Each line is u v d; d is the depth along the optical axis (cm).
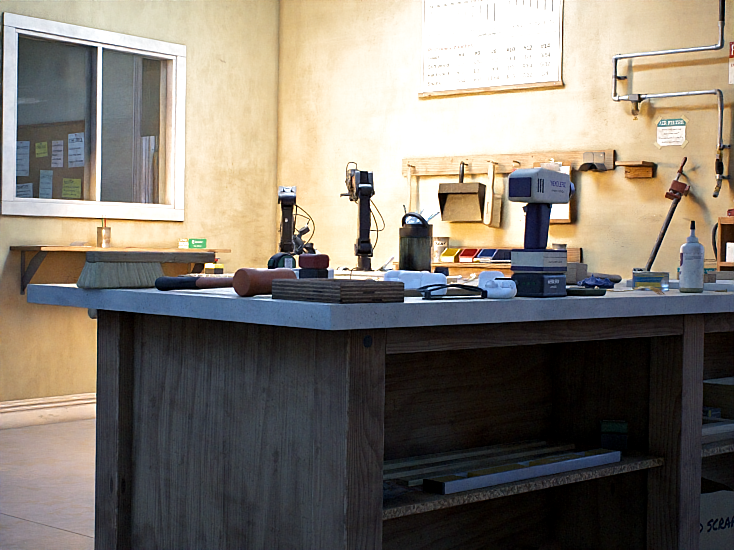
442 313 208.5
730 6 576.7
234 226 740.3
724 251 534.5
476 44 669.0
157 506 254.6
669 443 279.5
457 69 677.3
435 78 687.0
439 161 684.0
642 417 289.0
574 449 289.4
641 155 606.5
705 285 299.0
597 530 298.5
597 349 298.5
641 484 289.2
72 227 648.2
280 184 766.0
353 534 207.8
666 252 598.1
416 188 697.0
